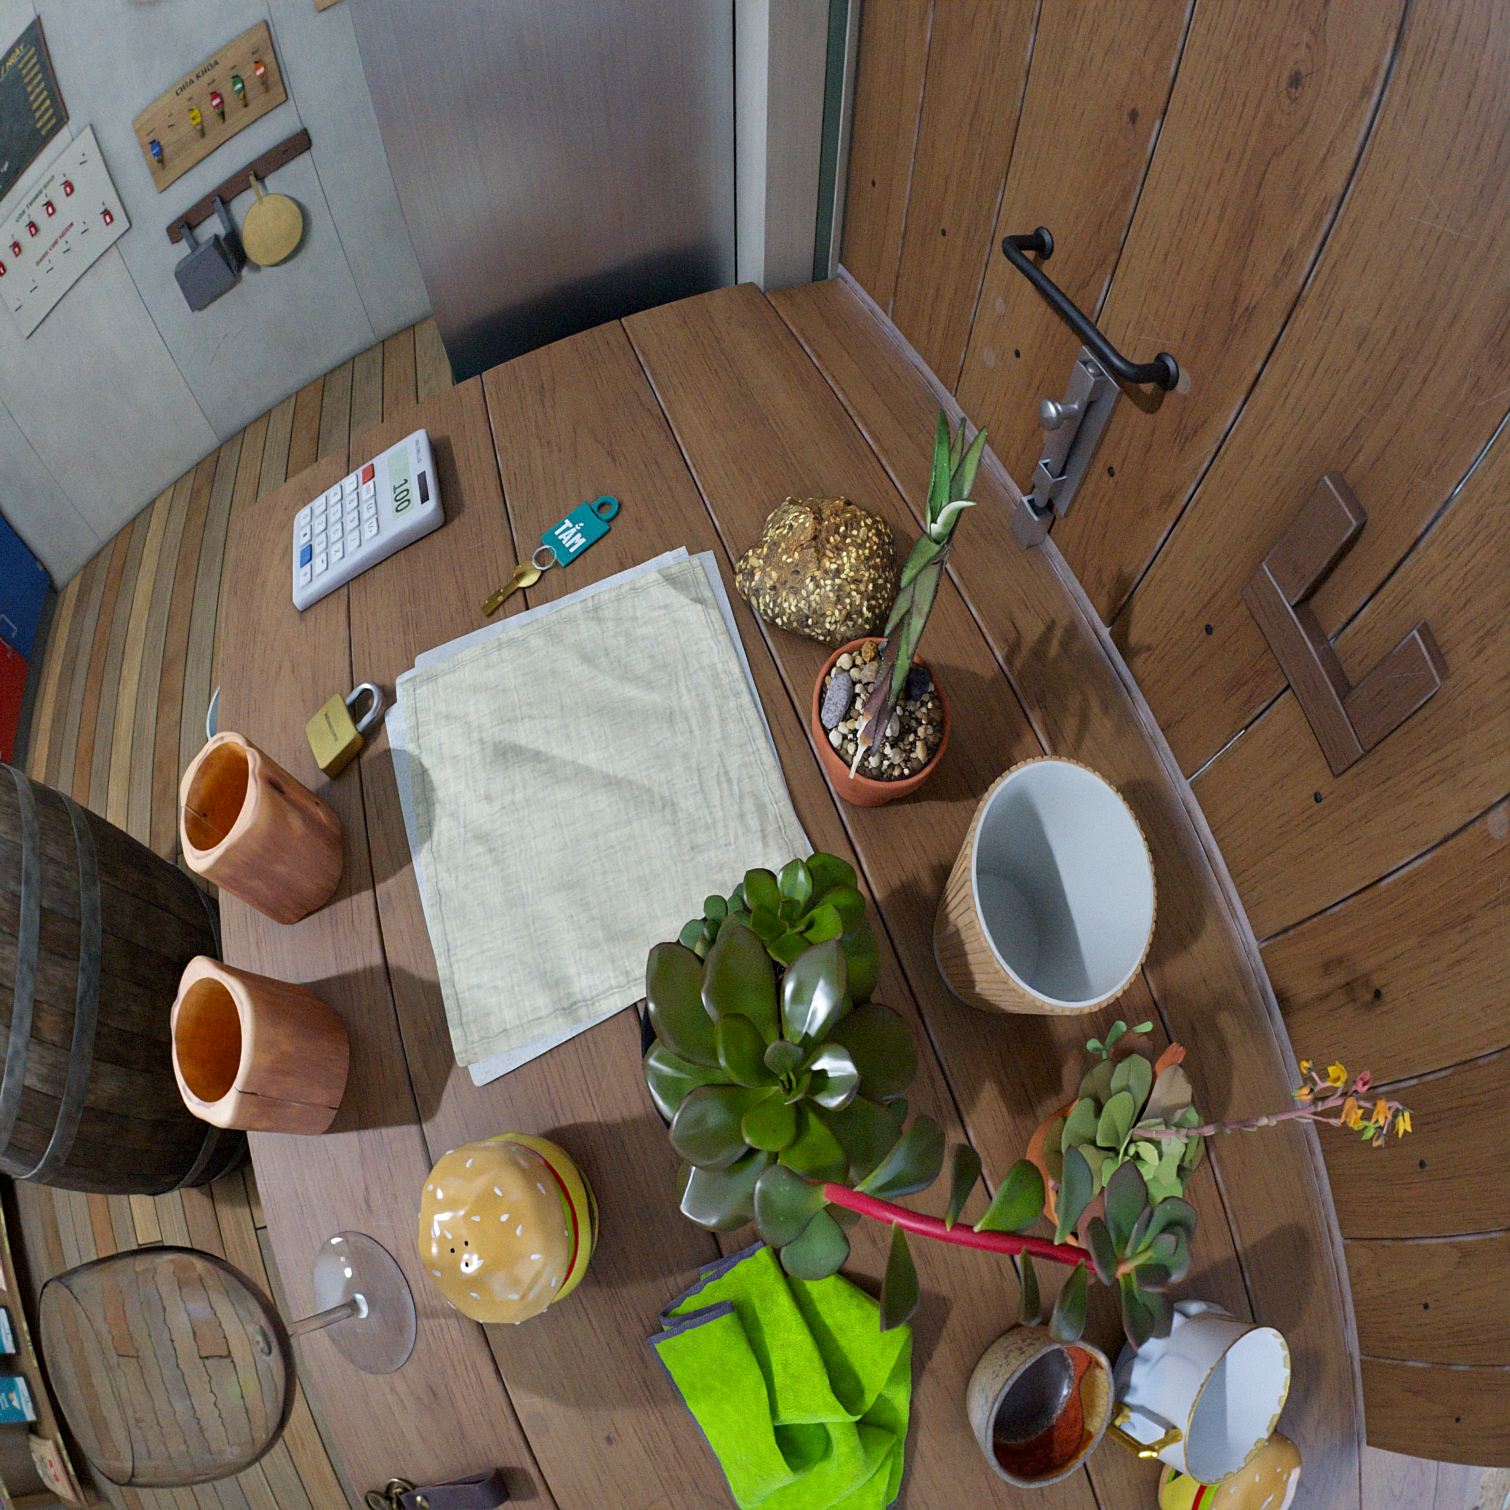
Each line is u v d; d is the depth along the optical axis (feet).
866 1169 0.720
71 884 2.000
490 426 1.731
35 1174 1.492
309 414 6.426
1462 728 0.546
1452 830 0.593
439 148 1.288
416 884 1.239
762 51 1.274
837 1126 0.738
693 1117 0.735
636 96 1.417
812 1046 0.748
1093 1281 0.961
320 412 6.424
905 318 1.763
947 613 1.468
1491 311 0.269
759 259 1.880
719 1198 0.735
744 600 1.473
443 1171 0.801
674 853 1.253
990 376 1.511
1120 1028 0.909
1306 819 0.951
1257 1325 0.653
